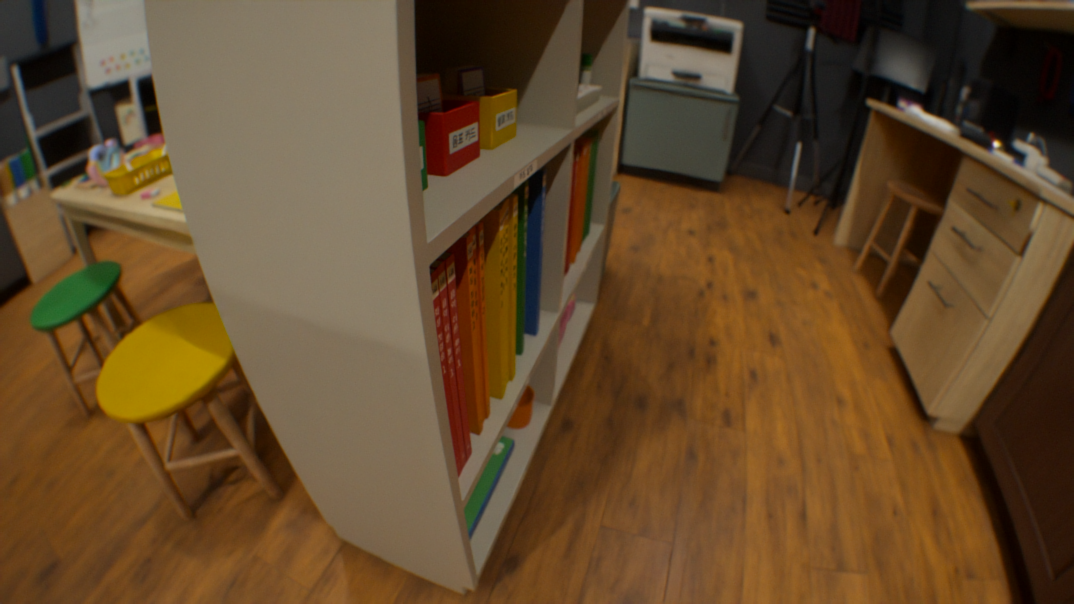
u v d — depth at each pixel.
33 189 1.287
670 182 2.448
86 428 0.781
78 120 1.568
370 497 0.525
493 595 0.657
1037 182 0.548
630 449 0.932
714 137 2.166
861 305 1.474
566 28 0.529
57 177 1.538
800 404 1.046
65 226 1.504
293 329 0.372
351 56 0.212
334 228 0.287
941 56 1.597
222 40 0.227
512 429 0.878
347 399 0.403
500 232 0.474
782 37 2.150
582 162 0.820
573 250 0.931
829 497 0.808
